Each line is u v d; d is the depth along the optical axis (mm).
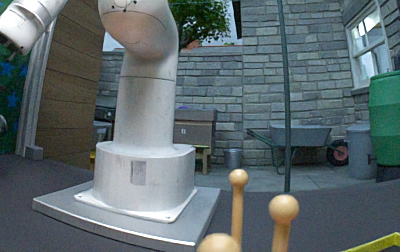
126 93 305
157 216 213
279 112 3335
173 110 319
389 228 150
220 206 286
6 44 354
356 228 170
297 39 3730
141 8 255
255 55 3796
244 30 3993
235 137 3337
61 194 243
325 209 237
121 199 225
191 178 298
